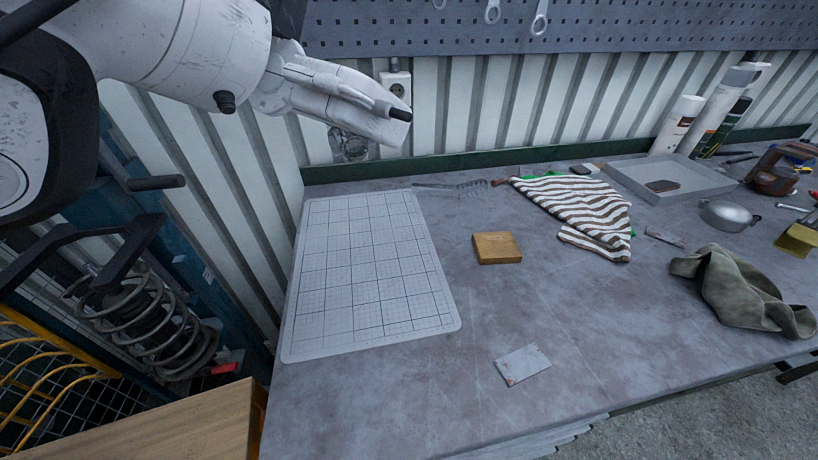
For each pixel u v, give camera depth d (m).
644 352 0.448
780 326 0.467
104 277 0.448
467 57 0.698
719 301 0.493
